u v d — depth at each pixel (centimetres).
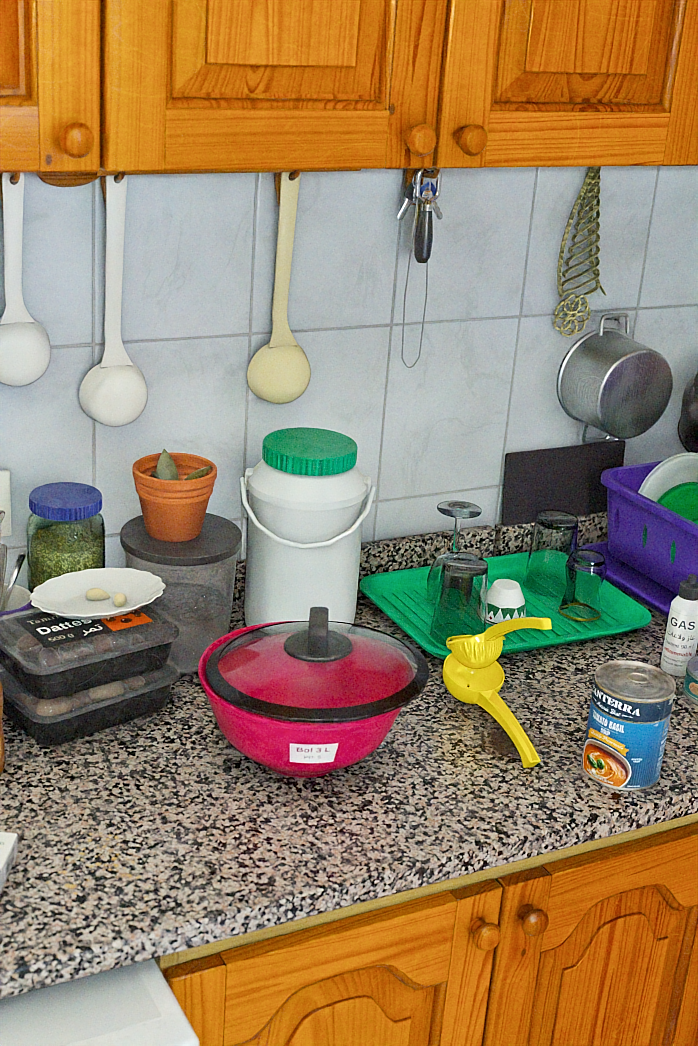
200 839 141.4
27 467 171.4
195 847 140.2
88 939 126.6
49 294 164.5
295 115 138.5
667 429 216.6
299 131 139.3
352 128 141.7
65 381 169.4
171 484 163.3
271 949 139.6
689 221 203.3
